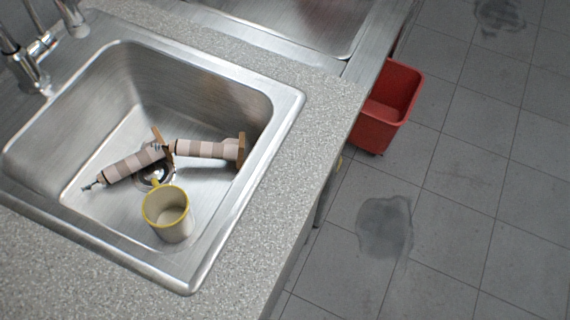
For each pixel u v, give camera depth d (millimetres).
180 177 852
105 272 584
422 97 1926
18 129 690
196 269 590
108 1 853
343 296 1462
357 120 1561
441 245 1574
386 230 1592
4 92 725
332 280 1488
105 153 871
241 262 601
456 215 1638
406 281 1499
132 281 580
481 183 1715
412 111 1882
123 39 801
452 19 2199
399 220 1614
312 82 774
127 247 601
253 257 605
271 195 655
